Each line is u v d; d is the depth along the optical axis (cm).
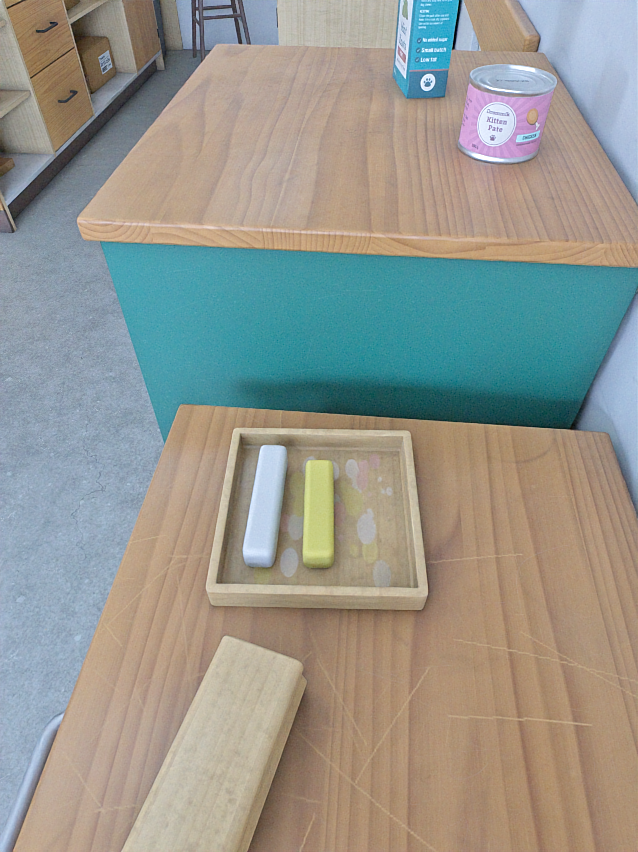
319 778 30.0
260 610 36.4
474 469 44.3
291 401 56.6
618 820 28.8
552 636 35.3
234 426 47.4
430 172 48.6
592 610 36.4
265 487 39.9
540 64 69.7
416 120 56.9
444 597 37.0
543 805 29.2
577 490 42.9
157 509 41.7
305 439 44.4
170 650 34.6
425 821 28.8
